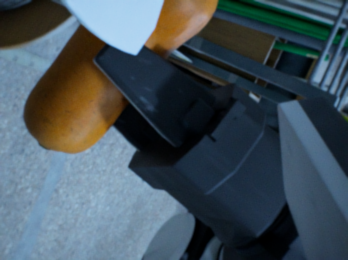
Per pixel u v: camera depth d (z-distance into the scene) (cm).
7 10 130.5
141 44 18.6
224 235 34.4
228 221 32.6
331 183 7.3
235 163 28.6
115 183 318.7
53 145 31.8
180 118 29.6
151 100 29.4
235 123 28.7
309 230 9.0
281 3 163.7
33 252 270.8
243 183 30.5
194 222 58.2
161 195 391.2
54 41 216.6
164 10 29.5
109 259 358.6
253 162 30.8
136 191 349.8
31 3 128.5
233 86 30.2
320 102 9.4
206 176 29.0
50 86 31.1
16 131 219.8
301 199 9.2
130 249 383.6
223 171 28.7
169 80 29.7
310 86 133.1
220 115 29.1
